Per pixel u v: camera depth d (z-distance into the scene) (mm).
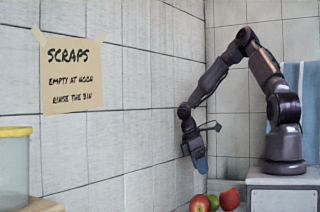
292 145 879
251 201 872
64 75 812
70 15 829
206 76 1201
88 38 887
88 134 885
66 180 816
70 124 831
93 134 902
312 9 1250
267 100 965
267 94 964
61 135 805
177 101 1291
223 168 1464
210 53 1486
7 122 675
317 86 1175
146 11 1118
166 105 1223
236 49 1152
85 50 874
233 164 1440
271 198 855
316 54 1248
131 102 1046
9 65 679
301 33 1277
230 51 1161
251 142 1397
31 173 726
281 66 1242
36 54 741
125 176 1017
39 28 751
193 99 1226
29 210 533
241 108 1417
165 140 1215
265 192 860
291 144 879
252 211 871
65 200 811
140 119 1086
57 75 792
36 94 741
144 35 1108
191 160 1387
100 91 924
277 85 936
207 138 1510
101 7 929
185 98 1346
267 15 1347
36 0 737
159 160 1180
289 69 1224
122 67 1011
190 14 1400
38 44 745
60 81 801
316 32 1245
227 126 1452
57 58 792
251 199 872
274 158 898
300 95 1199
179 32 1310
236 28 1420
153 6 1154
